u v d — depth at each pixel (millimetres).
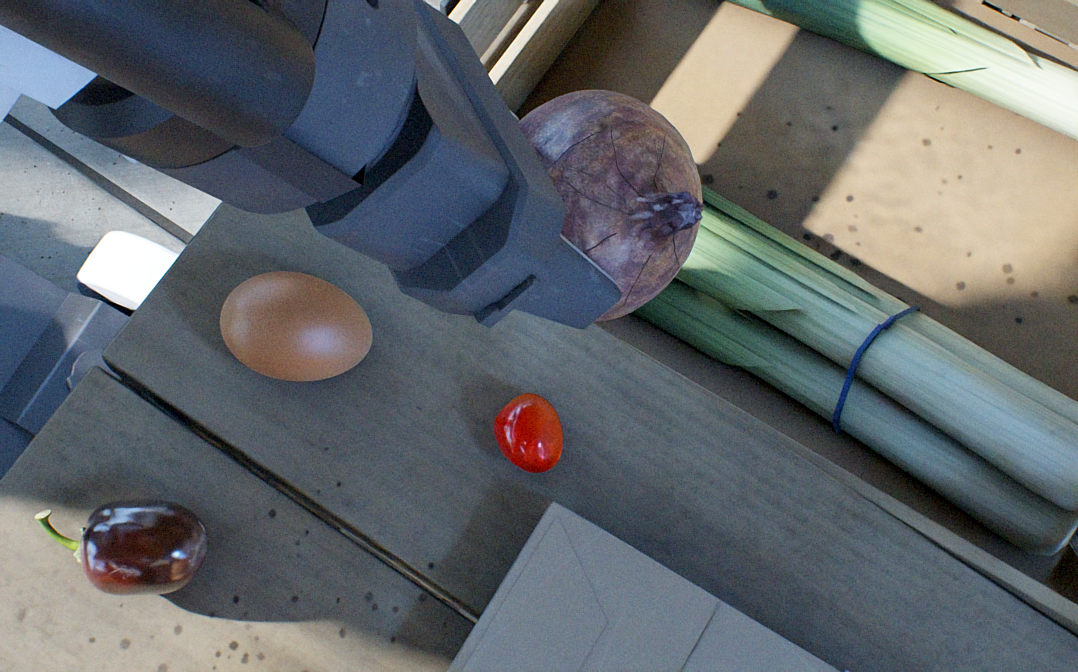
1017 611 730
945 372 820
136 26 436
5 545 724
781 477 743
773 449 746
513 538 732
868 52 952
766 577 730
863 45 947
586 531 706
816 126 946
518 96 960
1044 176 922
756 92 957
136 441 738
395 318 757
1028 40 952
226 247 764
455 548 730
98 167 1624
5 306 1406
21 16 421
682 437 746
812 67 960
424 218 577
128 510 700
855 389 855
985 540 853
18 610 717
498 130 598
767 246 864
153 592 701
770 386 894
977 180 925
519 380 751
